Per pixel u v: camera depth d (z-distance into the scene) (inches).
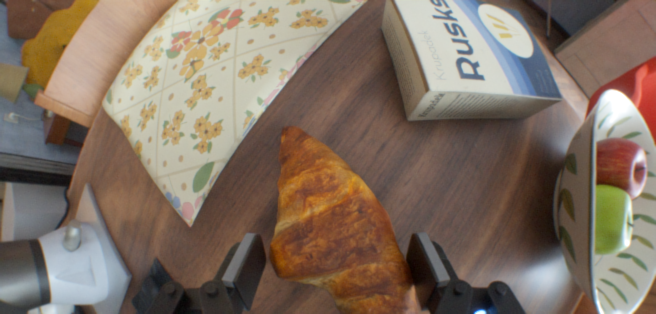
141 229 6.77
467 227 5.92
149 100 7.40
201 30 7.66
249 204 6.53
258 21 7.37
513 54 4.23
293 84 6.94
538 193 5.74
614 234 2.40
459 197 6.07
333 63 6.94
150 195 6.91
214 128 6.82
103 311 5.98
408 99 5.91
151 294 5.47
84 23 5.98
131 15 8.69
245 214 6.50
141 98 7.44
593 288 2.21
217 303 2.32
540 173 5.82
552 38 36.47
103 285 5.83
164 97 7.30
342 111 6.69
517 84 4.14
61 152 24.48
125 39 9.54
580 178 3.32
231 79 7.03
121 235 6.84
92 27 6.66
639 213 2.83
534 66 4.15
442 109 5.52
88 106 9.12
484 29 4.38
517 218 5.73
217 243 6.45
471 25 4.42
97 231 6.59
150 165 6.92
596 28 18.14
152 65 7.47
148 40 7.15
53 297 3.19
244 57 7.13
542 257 5.33
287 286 6.12
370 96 6.69
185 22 7.62
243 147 6.78
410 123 6.49
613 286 2.68
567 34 34.01
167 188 6.71
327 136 6.62
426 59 4.41
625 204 2.29
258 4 7.56
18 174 13.18
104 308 6.00
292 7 7.35
